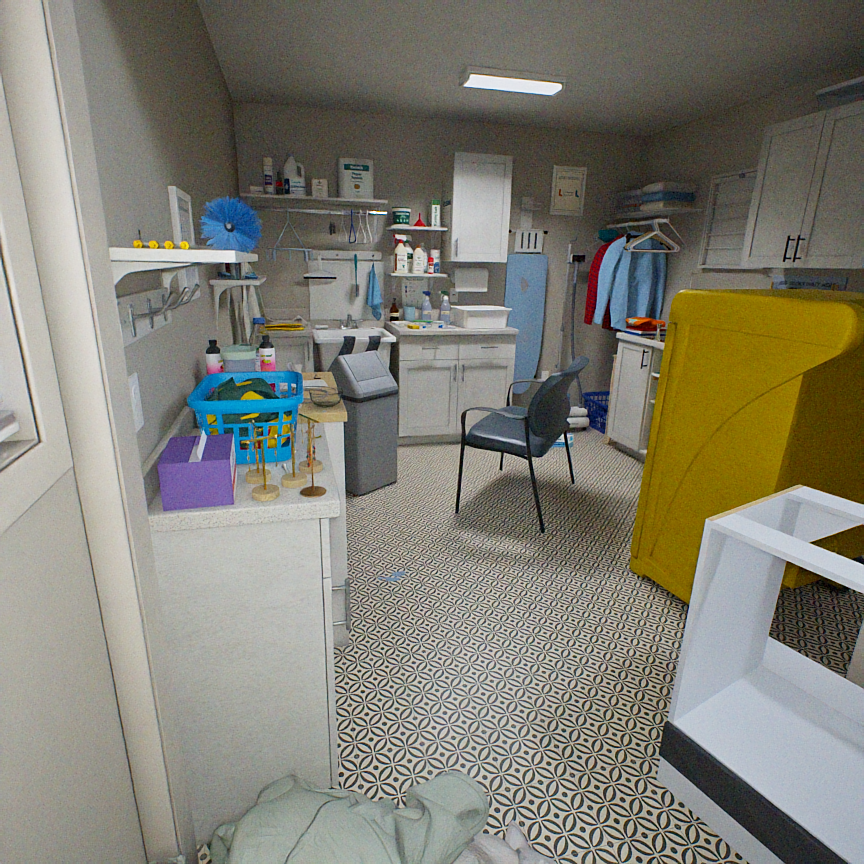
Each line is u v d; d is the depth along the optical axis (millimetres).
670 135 4274
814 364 1745
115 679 912
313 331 4177
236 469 1273
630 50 2761
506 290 4565
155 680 950
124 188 1130
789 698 1551
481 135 4248
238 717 1257
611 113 3907
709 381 2101
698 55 2806
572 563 2642
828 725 1462
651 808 1455
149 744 970
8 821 585
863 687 1539
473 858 1203
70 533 779
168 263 949
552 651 2038
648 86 3305
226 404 1260
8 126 635
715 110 3777
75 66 729
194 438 1215
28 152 678
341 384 3203
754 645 1612
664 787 1515
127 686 924
